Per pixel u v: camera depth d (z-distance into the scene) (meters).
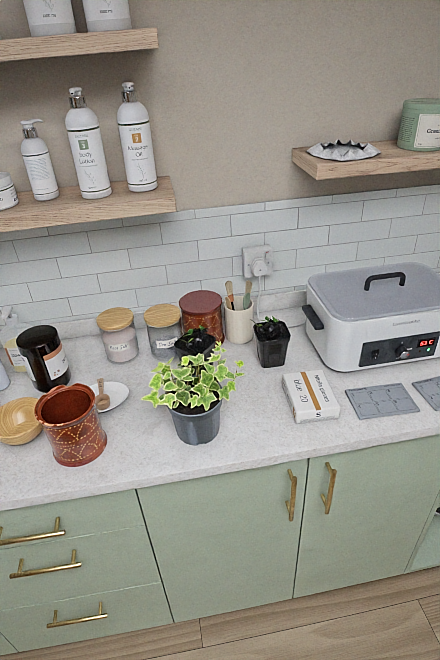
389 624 1.410
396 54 1.040
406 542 1.313
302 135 1.116
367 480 1.075
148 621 1.327
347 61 1.032
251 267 1.254
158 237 1.200
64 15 0.786
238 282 1.326
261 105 1.058
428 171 1.230
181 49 0.962
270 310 1.395
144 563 1.123
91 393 0.927
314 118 1.096
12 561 1.022
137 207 0.952
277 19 0.959
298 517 1.119
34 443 0.985
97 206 0.937
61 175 1.073
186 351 1.078
